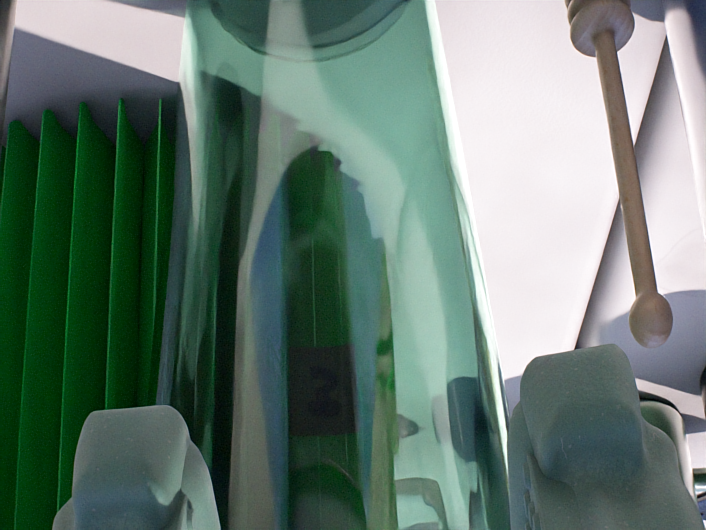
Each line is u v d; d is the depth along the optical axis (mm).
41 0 375
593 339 565
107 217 415
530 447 160
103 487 158
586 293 529
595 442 153
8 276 392
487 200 470
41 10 378
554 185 465
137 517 158
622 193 337
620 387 156
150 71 403
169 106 417
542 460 155
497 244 493
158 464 159
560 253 500
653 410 597
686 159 457
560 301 529
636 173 339
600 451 154
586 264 509
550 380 158
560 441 153
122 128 408
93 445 161
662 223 489
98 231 408
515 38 402
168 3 380
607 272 529
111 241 415
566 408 154
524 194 468
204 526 167
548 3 390
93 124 419
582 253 501
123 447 160
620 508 151
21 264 401
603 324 552
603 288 537
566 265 507
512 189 465
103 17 383
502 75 416
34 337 376
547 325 543
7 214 398
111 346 371
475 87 420
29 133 422
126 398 383
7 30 283
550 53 409
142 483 158
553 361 160
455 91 421
